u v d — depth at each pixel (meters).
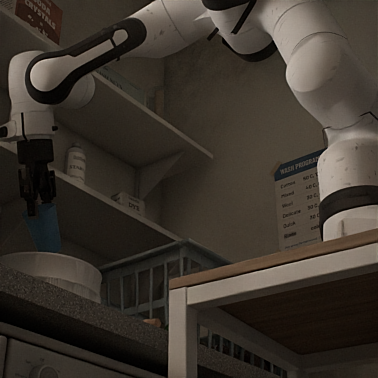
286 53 1.257
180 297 0.965
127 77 2.564
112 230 2.018
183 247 1.546
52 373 1.091
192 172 2.457
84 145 2.264
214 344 2.049
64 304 1.119
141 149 2.328
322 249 0.879
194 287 0.961
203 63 2.645
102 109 2.142
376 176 1.059
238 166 2.335
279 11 1.291
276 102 2.341
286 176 2.192
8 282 1.045
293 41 1.236
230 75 2.528
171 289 0.980
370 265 0.841
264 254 2.131
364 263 0.843
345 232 1.010
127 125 2.212
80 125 2.213
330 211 1.054
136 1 2.768
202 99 2.571
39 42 1.888
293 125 2.257
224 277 0.942
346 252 0.862
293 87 1.121
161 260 1.572
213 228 2.297
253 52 1.429
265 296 0.999
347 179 1.061
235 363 1.433
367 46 2.196
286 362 1.176
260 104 2.382
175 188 2.478
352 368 1.820
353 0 2.305
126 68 2.576
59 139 2.180
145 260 1.602
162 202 2.491
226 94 2.503
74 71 1.418
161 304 1.535
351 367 1.822
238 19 1.356
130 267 1.623
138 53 1.445
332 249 0.872
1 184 1.801
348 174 1.064
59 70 1.418
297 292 0.986
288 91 2.327
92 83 1.544
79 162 2.005
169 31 1.442
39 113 1.524
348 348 1.184
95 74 2.013
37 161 1.533
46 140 1.537
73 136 2.235
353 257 0.854
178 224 2.402
